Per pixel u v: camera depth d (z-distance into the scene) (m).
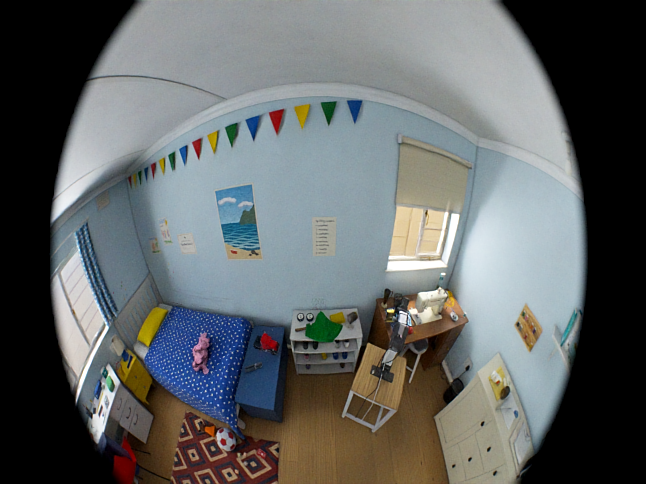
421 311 1.264
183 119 0.787
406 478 0.675
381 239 1.391
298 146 1.080
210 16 0.139
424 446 0.869
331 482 0.801
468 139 0.923
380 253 1.449
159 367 0.938
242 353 1.409
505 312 0.681
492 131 0.546
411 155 1.070
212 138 0.978
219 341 1.401
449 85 0.436
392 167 1.133
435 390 1.318
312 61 0.574
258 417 1.233
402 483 0.648
